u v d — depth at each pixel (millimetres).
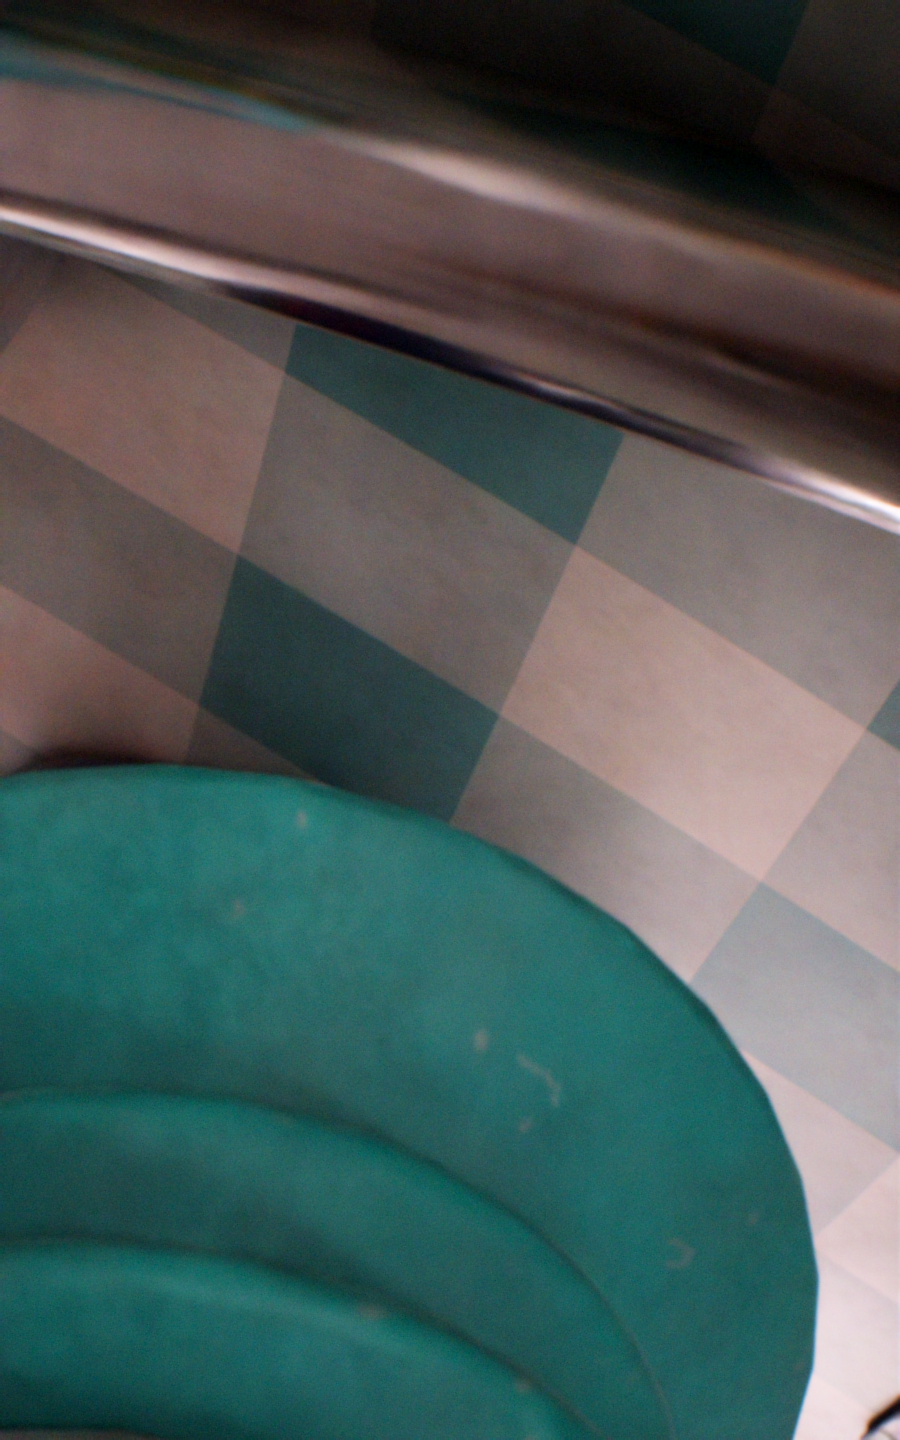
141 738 316
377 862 58
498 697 265
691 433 181
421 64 188
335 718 287
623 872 276
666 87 187
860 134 178
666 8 180
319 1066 57
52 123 199
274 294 197
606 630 245
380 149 185
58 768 319
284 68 191
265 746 300
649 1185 59
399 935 58
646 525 229
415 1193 54
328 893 58
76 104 198
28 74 200
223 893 58
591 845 275
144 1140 54
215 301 242
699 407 178
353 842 58
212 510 270
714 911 270
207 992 58
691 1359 61
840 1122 287
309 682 284
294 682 286
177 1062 58
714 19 178
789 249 170
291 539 265
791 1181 61
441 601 258
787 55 177
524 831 281
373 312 191
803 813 248
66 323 259
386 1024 58
